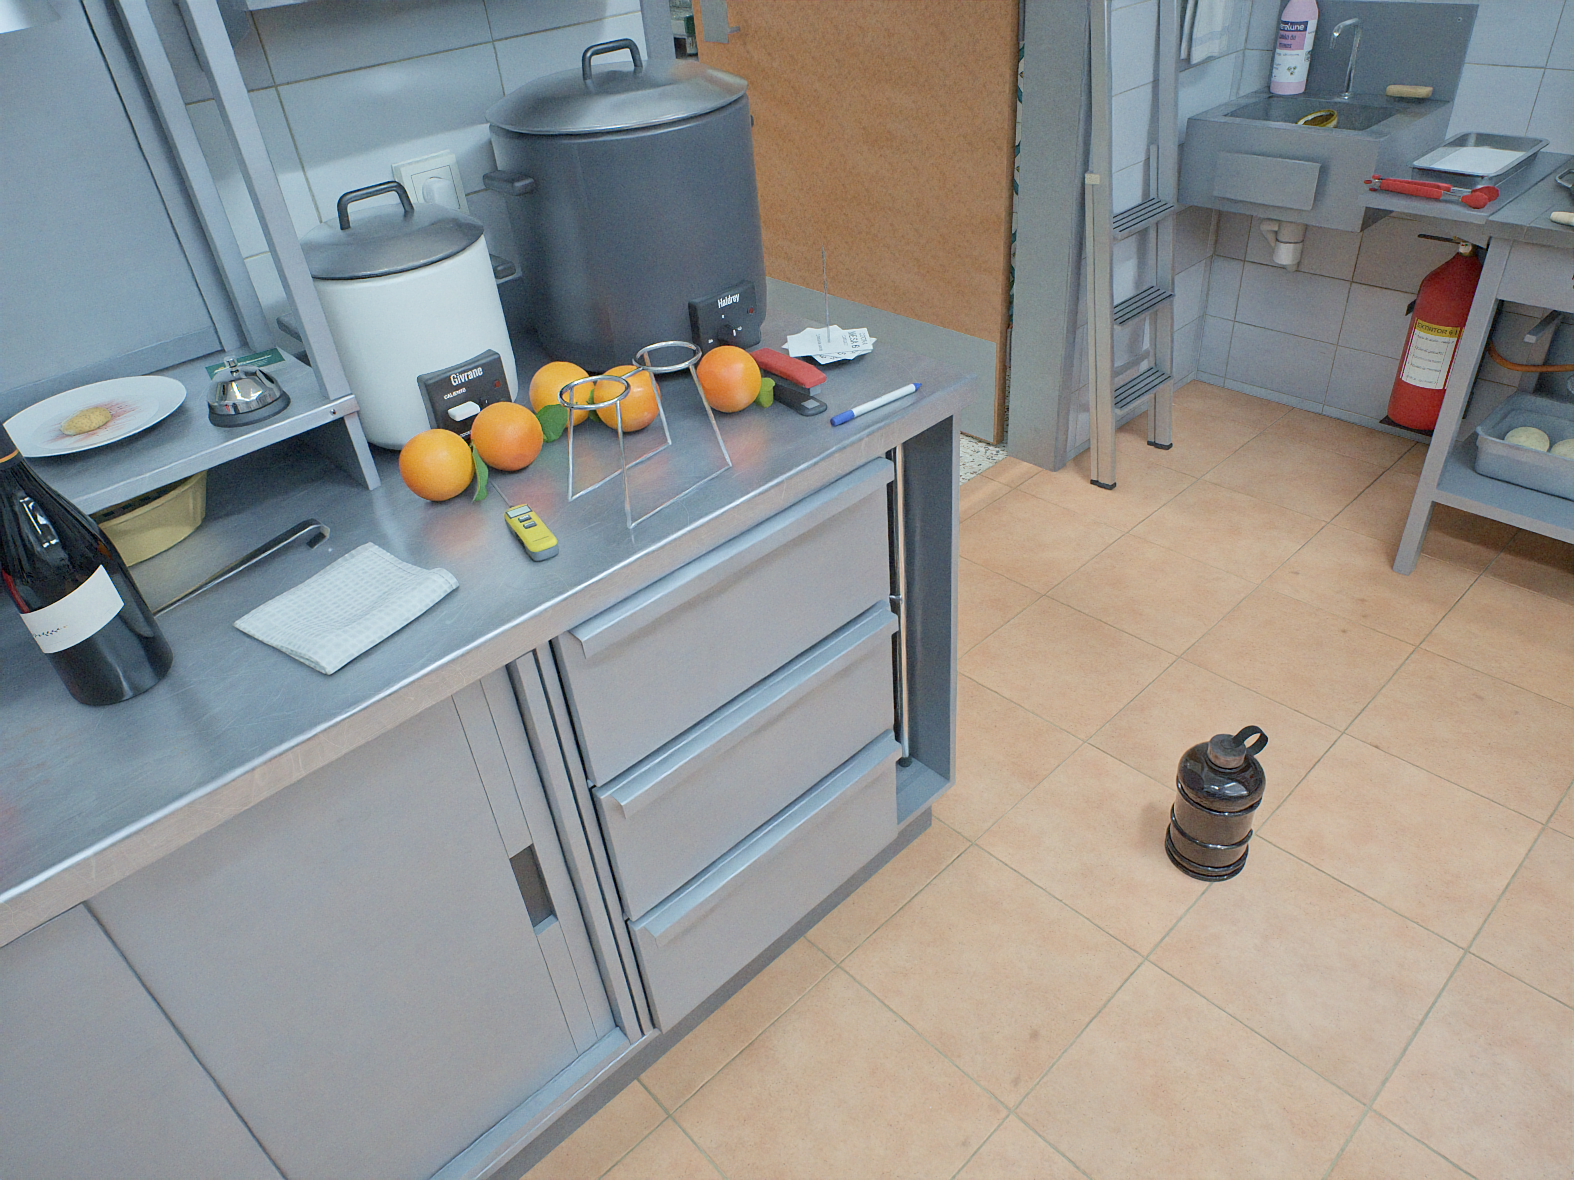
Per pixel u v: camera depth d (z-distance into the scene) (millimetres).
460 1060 1263
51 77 1103
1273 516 2640
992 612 2419
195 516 1190
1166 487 2792
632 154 1225
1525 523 2163
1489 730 1997
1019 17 2411
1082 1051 1551
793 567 1269
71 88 1118
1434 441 2223
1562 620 2233
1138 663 2235
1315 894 1736
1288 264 2673
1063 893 1779
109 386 1217
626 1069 1545
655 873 1311
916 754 1844
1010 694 2190
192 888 936
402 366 1206
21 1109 880
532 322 1617
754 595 1239
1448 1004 1562
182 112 1154
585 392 1287
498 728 1109
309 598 1052
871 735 1537
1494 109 2419
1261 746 1684
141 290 1233
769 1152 1470
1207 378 3258
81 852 808
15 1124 881
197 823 860
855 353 1403
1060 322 2662
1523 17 2306
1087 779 1982
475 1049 1274
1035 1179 1412
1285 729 2044
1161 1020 1580
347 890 1053
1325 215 2409
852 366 1412
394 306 1168
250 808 945
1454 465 2334
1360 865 1775
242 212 1301
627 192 1248
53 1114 902
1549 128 2360
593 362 1387
